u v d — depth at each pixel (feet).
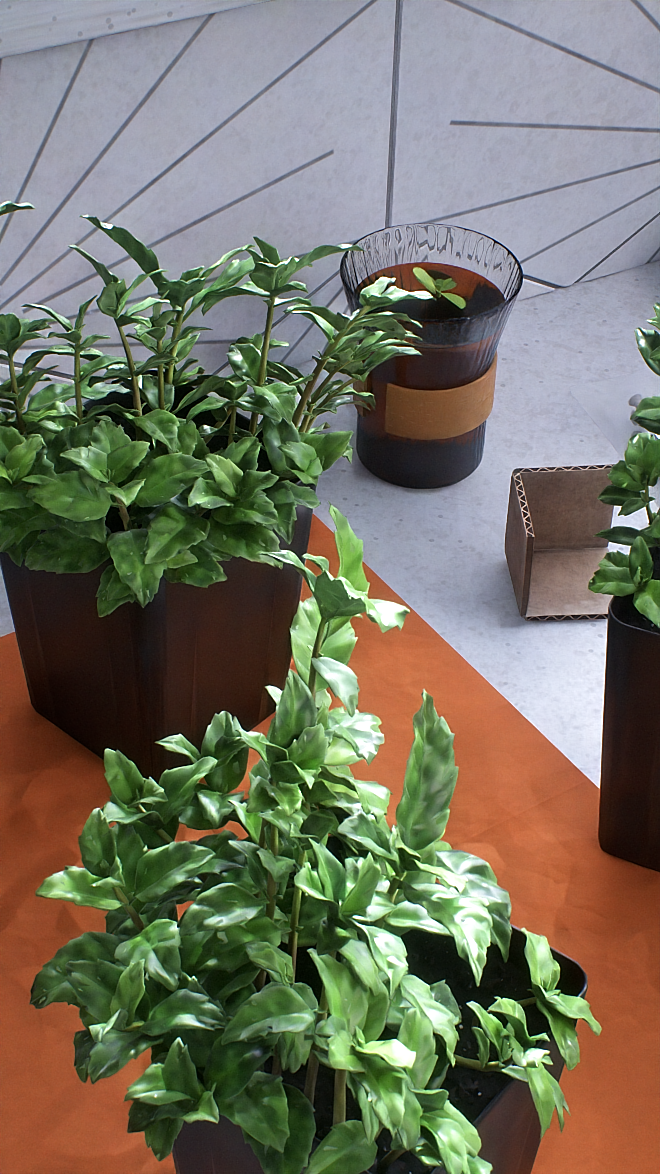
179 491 2.379
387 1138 1.934
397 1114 1.564
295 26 3.154
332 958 1.678
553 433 3.436
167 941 1.855
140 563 2.390
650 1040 2.491
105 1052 1.797
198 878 2.064
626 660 2.468
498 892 2.070
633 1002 2.534
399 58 3.288
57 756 2.833
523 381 3.550
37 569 2.458
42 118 3.032
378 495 3.297
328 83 3.248
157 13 2.889
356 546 2.028
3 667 2.967
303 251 3.425
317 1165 1.759
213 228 3.305
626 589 2.472
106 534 2.471
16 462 2.381
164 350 2.452
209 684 2.716
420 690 2.951
